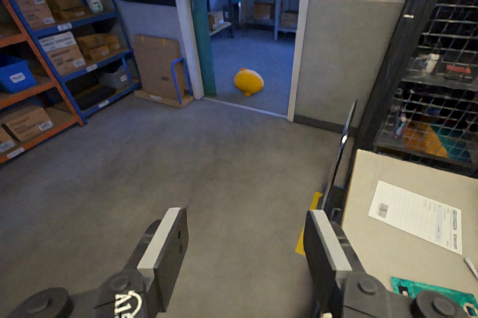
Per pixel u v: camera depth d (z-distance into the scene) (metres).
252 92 2.918
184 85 2.872
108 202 1.804
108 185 1.928
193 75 2.699
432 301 0.066
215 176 1.988
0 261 1.489
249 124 2.527
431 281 0.510
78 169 2.064
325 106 2.287
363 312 0.063
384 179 0.722
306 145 2.269
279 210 1.738
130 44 2.813
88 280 1.397
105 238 1.589
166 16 2.380
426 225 0.605
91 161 2.136
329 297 0.083
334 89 2.145
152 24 2.509
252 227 1.640
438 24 1.584
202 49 2.612
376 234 0.590
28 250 1.537
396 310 0.070
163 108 2.781
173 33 2.472
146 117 2.647
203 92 2.955
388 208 0.643
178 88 2.768
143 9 2.440
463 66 1.224
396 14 1.638
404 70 1.119
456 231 0.593
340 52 1.931
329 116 2.337
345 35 1.841
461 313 0.064
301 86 2.259
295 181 1.940
